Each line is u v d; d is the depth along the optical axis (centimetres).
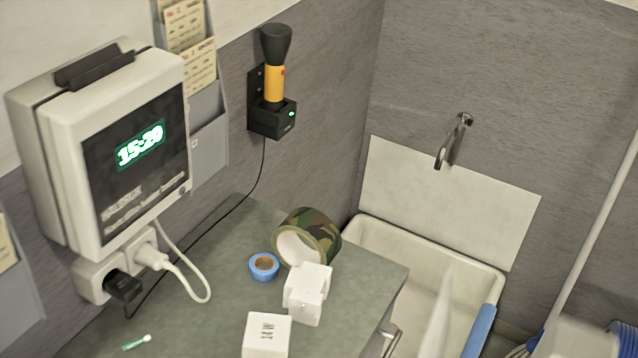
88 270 83.3
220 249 107.5
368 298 101.0
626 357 151.4
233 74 104.3
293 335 93.7
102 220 69.8
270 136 113.6
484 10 148.2
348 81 157.7
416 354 183.8
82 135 62.0
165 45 81.8
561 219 168.0
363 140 189.2
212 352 90.1
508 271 186.1
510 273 187.3
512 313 195.6
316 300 92.8
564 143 155.7
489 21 149.0
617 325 160.9
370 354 110.1
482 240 184.8
